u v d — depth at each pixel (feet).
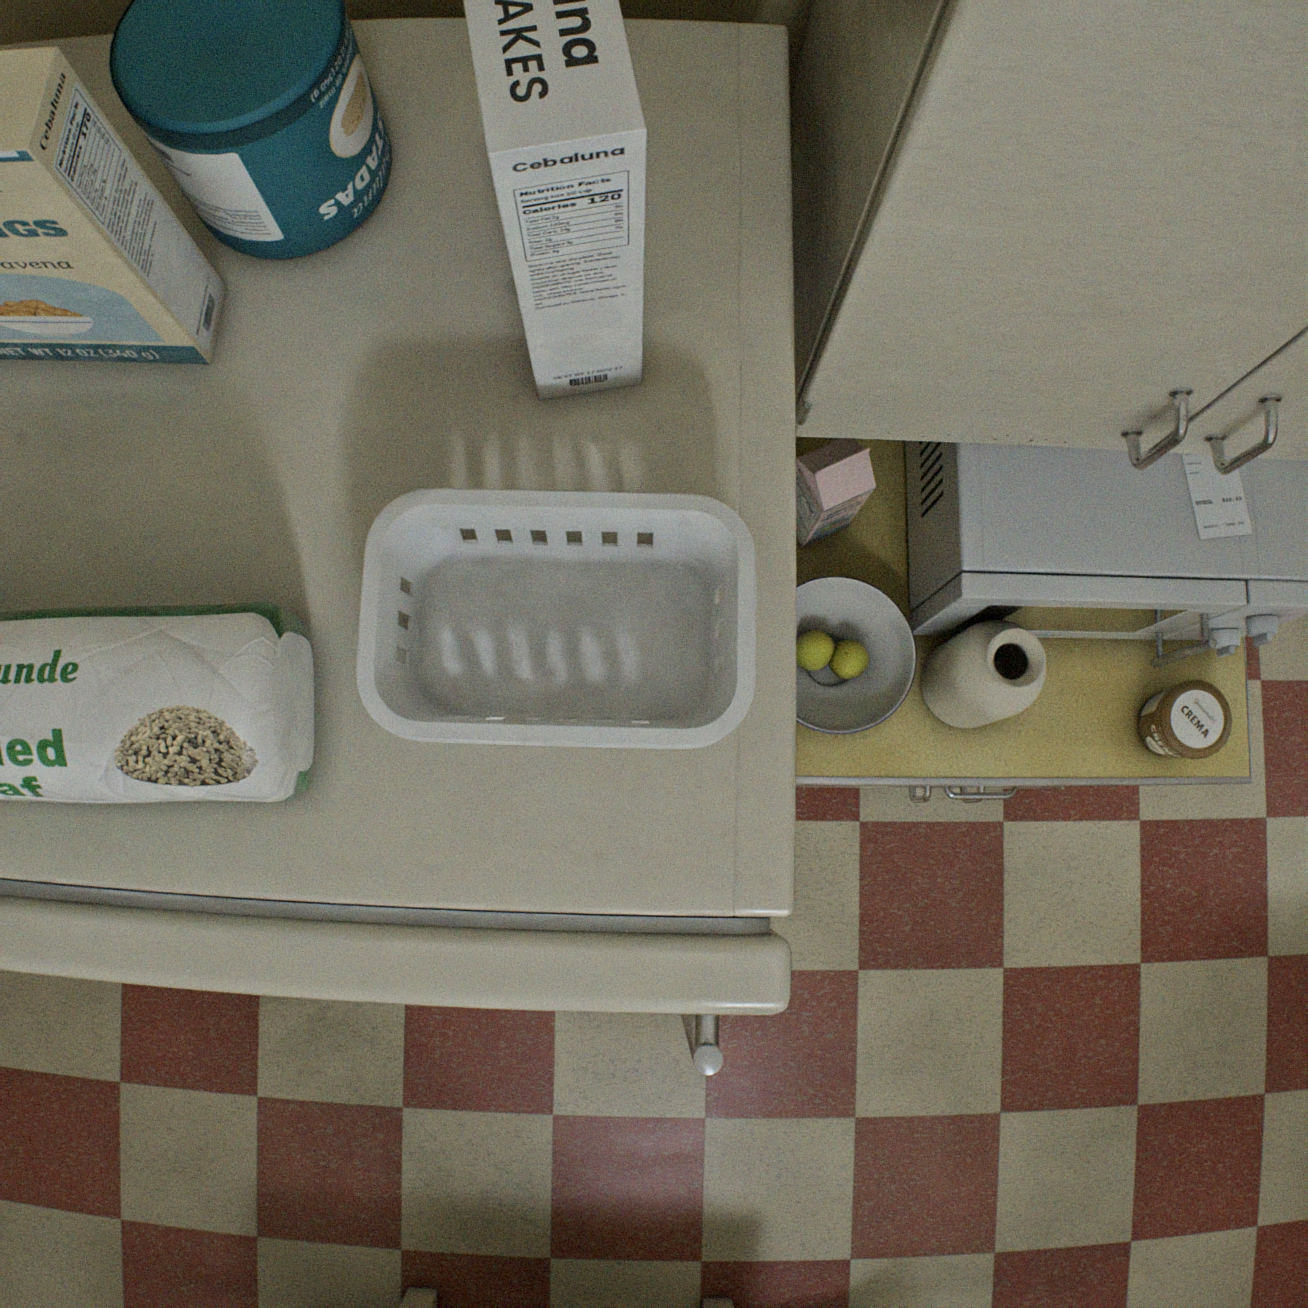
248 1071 7.471
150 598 2.501
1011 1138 7.461
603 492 2.290
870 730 4.985
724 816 2.433
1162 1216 7.349
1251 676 8.094
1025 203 2.148
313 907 2.432
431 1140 7.412
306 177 2.368
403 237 2.672
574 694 2.467
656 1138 7.442
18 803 2.408
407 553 2.378
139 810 2.412
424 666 2.472
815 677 4.998
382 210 2.686
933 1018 7.617
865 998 7.639
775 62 2.780
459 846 2.412
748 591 2.256
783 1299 7.235
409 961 2.377
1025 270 2.419
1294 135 1.835
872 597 4.898
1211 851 7.850
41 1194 7.249
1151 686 5.039
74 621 2.114
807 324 3.162
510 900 2.393
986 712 4.489
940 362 2.935
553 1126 7.447
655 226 2.686
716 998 2.373
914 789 6.069
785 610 2.518
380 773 2.438
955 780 4.945
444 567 2.513
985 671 4.417
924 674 4.962
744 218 2.694
